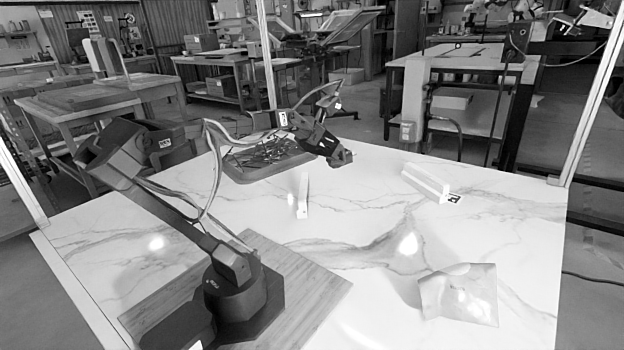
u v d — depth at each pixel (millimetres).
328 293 668
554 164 2663
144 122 447
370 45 6074
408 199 996
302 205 910
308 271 730
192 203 561
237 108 5119
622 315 1371
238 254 595
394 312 626
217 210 1012
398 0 4536
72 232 955
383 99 4020
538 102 4307
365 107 4661
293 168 1257
